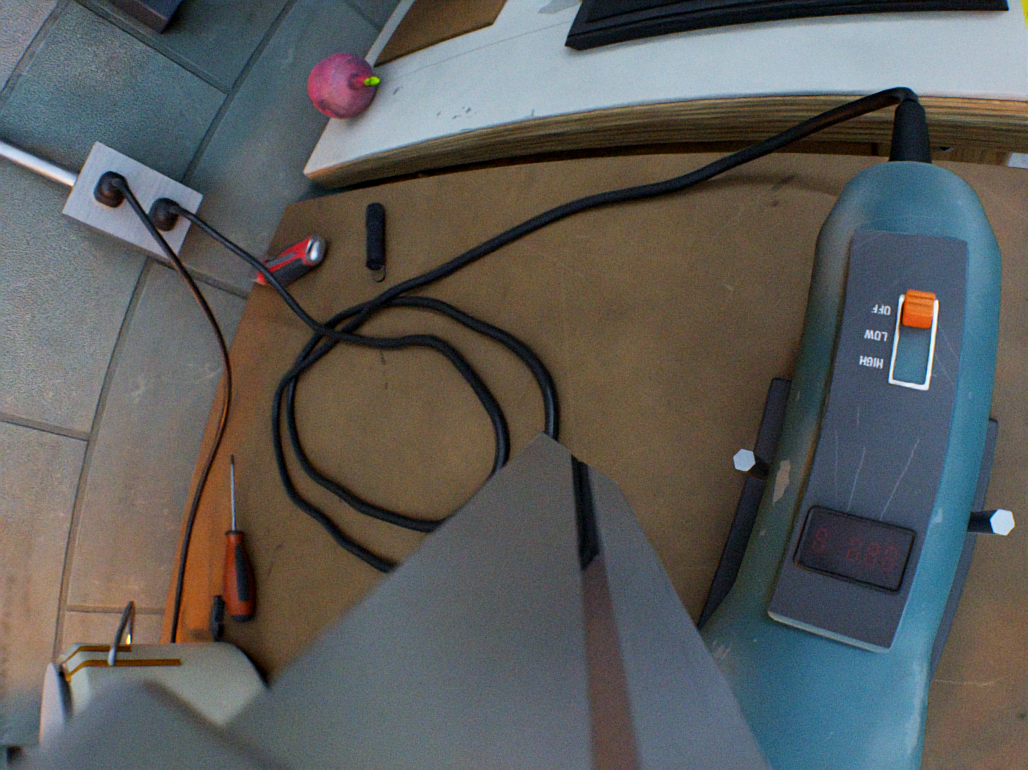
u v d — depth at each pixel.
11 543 0.338
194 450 0.499
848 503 0.087
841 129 0.227
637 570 0.063
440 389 0.291
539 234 0.283
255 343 0.460
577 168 0.281
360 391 0.334
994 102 0.161
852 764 0.071
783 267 0.200
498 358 0.273
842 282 0.108
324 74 0.423
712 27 0.256
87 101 0.337
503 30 0.381
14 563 0.340
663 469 0.206
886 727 0.074
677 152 0.359
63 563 0.382
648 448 0.213
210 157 0.453
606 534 0.068
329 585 0.302
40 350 0.351
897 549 0.078
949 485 0.084
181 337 0.470
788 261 0.199
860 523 0.084
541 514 0.061
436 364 0.299
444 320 0.306
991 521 0.083
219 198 0.473
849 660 0.081
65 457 0.381
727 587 0.172
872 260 0.095
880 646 0.075
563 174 0.286
